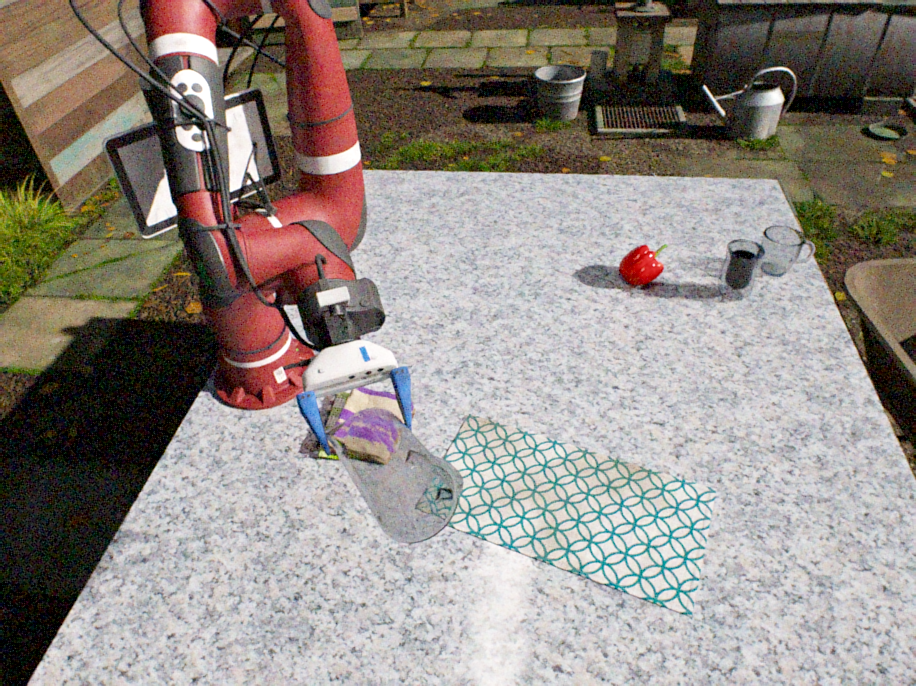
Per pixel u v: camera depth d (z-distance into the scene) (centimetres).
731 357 127.2
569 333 135.6
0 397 234.3
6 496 199.6
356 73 471.7
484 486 107.7
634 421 116.5
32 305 276.6
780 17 343.3
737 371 124.2
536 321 139.2
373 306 81.5
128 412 224.6
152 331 257.9
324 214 106.9
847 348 127.0
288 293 86.5
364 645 89.2
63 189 332.3
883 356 156.0
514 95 420.6
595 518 101.8
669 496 103.9
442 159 356.6
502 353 132.3
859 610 88.2
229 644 90.4
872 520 98.4
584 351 131.2
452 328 139.2
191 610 94.5
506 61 470.5
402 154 362.3
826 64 355.3
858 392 118.2
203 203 80.7
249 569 99.1
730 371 124.4
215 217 81.3
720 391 120.6
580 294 145.3
